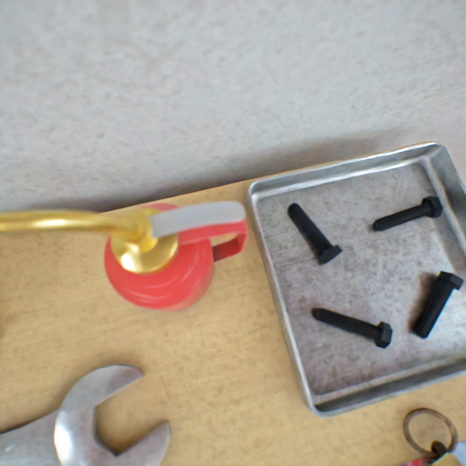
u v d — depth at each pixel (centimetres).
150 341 27.3
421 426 25.9
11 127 20.9
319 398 25.9
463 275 29.2
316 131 32.2
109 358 26.8
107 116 22.4
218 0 16.2
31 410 25.5
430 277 29.1
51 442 23.9
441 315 28.1
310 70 23.1
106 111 21.9
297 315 27.8
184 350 27.1
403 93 29.2
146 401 25.9
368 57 23.3
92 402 24.7
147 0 15.3
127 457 23.7
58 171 27.3
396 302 28.3
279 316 26.9
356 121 32.2
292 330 27.4
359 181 31.7
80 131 23.2
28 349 26.8
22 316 27.6
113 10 15.3
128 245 16.6
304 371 26.5
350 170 31.4
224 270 29.2
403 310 28.2
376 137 37.0
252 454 25.0
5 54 16.0
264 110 26.5
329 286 28.6
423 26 21.6
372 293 28.5
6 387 25.9
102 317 27.7
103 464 23.5
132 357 26.9
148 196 36.9
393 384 25.8
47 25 15.1
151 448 23.9
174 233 18.6
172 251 18.4
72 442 23.9
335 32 20.2
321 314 26.9
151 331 27.5
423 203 30.2
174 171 32.8
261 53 20.4
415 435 25.7
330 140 34.9
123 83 19.9
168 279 20.2
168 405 25.9
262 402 26.1
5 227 11.8
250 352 27.2
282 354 27.2
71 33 15.9
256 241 30.0
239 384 26.5
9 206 30.8
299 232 30.0
